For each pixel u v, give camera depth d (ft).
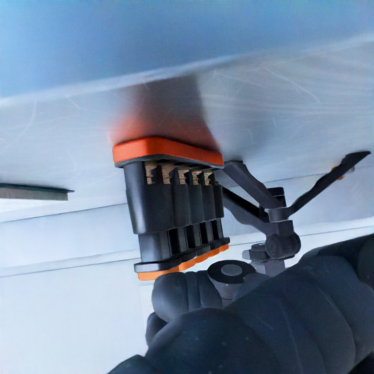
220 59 0.343
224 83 0.390
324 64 0.377
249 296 0.189
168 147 0.606
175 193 0.644
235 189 2.439
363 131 0.864
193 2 0.348
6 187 0.877
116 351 2.509
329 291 0.181
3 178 0.782
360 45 0.341
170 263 0.578
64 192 1.178
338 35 0.333
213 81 0.379
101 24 0.356
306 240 2.423
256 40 0.340
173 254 0.651
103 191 1.408
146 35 0.351
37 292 2.588
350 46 0.340
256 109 0.518
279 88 0.436
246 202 1.545
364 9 0.332
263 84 0.413
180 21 0.349
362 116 0.681
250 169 1.392
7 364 2.581
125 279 2.530
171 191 0.635
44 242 2.552
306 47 0.337
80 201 1.741
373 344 0.185
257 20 0.341
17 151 0.559
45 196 1.059
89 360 2.524
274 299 0.173
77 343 2.539
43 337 2.566
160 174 0.650
